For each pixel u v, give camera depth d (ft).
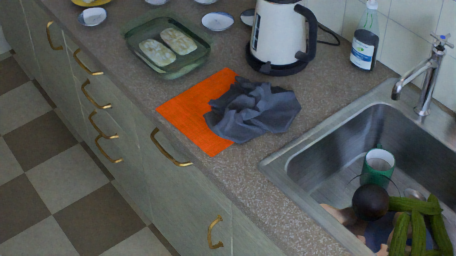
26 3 7.075
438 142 4.305
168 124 4.470
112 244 7.124
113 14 5.635
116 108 5.776
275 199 3.917
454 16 4.069
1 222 7.356
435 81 4.236
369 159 4.643
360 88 4.749
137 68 4.988
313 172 4.533
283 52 4.741
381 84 4.764
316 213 3.808
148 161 5.709
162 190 5.782
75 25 5.515
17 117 8.877
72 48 6.144
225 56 5.087
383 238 4.271
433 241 4.249
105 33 5.394
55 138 8.520
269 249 4.246
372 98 4.644
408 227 4.199
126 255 7.004
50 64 7.419
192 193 5.068
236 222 4.533
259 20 4.654
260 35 4.724
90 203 7.610
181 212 5.606
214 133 4.381
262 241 4.283
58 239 7.171
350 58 4.951
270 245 4.195
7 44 10.129
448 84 4.445
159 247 7.092
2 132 8.631
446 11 4.113
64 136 8.548
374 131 4.809
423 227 4.069
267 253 4.314
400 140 4.660
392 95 3.954
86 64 5.962
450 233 4.295
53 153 8.292
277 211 3.842
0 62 9.965
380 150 4.581
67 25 5.521
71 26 5.505
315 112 4.543
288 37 4.656
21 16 7.674
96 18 5.557
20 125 8.741
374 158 4.654
